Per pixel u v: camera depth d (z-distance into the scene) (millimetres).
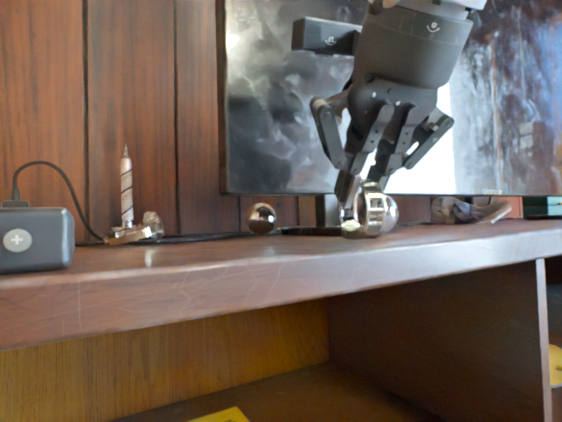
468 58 600
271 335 677
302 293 225
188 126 659
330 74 448
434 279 518
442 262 294
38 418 490
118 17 607
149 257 238
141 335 563
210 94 683
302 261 226
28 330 154
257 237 482
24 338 153
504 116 647
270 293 214
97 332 168
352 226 368
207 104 680
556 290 886
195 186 661
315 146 431
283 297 218
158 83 636
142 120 620
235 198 699
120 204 596
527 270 408
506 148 645
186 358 596
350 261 245
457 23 233
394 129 303
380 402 560
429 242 290
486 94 621
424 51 240
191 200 656
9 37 527
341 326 704
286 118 412
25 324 153
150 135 626
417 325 545
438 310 512
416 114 290
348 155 318
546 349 403
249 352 653
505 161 641
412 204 952
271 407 558
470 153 588
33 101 539
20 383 482
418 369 544
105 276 170
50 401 498
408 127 299
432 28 232
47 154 545
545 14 751
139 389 557
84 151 581
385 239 337
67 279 162
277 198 746
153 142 628
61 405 504
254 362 657
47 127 547
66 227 183
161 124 636
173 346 587
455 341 489
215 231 676
